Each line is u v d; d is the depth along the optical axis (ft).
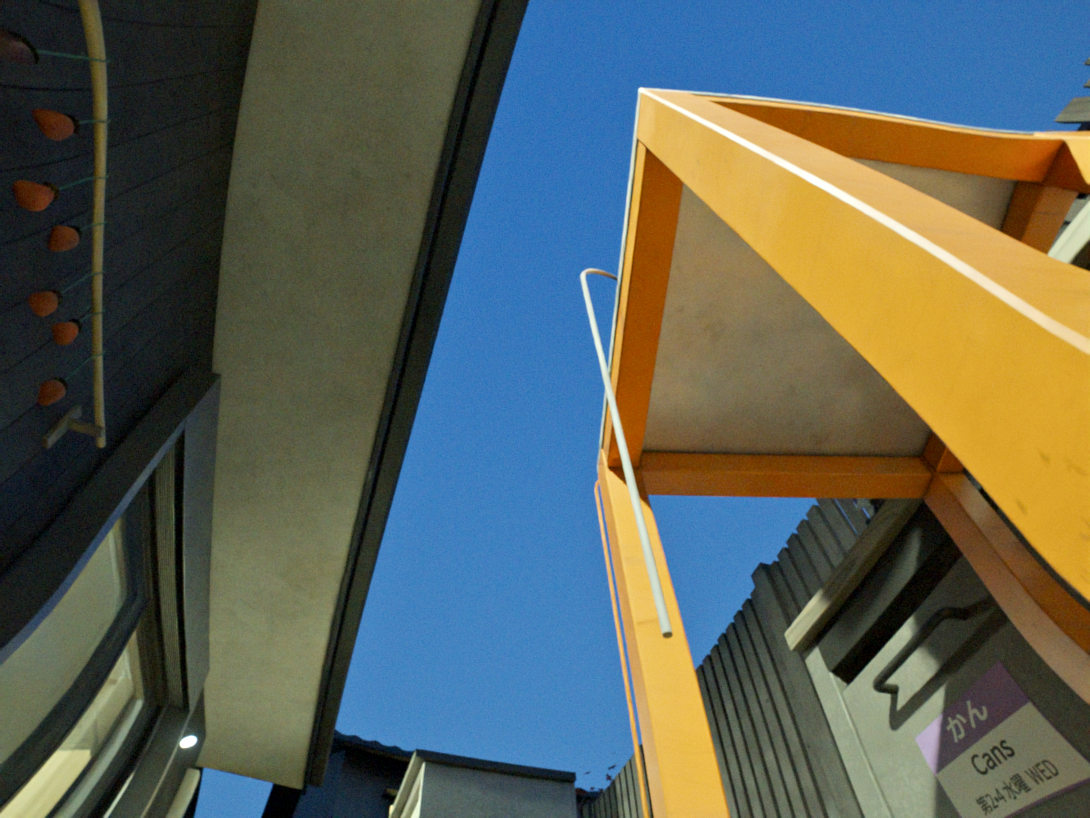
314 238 7.738
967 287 0.422
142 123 4.900
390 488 9.912
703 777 1.234
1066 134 1.653
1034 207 1.704
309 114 7.006
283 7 6.397
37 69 3.689
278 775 14.116
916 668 2.384
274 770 13.994
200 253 7.108
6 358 4.000
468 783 9.442
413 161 7.316
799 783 5.377
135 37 4.436
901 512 2.670
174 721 9.369
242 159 7.220
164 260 6.197
